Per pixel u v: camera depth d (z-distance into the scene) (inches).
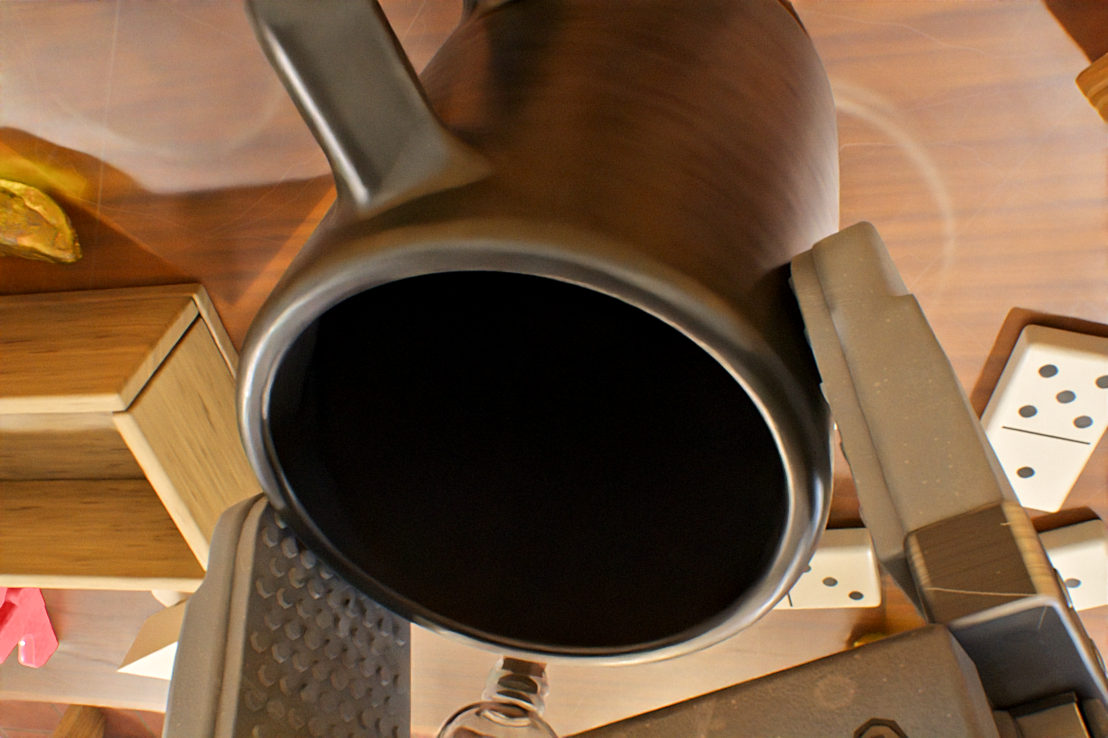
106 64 9.47
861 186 8.79
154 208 10.40
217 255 10.62
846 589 11.39
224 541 6.28
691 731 3.89
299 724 5.87
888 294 4.81
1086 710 4.30
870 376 4.58
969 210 8.73
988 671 4.12
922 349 4.53
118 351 10.11
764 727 3.76
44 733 91.33
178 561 11.43
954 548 3.95
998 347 9.51
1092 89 6.14
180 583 11.25
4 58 9.64
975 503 4.06
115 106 9.73
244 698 5.63
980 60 7.95
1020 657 4.05
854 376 4.63
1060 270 8.91
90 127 9.94
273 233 10.31
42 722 90.08
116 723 87.56
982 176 8.52
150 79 9.48
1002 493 4.08
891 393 4.48
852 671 3.70
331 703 6.17
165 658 13.42
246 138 9.67
